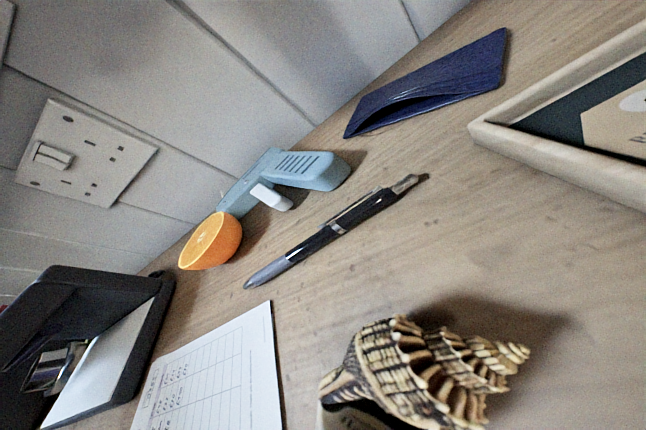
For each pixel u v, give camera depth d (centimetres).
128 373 16.5
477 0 17.9
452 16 19.1
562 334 5.3
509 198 7.8
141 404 14.9
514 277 6.5
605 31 9.1
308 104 23.5
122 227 32.9
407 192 10.9
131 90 19.7
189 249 19.2
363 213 11.0
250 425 8.9
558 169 6.7
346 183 14.8
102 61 17.8
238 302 14.9
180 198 30.5
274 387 9.2
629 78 7.1
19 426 26.3
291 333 10.5
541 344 5.4
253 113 23.2
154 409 13.7
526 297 6.1
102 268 40.1
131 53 17.7
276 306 12.2
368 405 6.3
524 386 5.2
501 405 5.3
